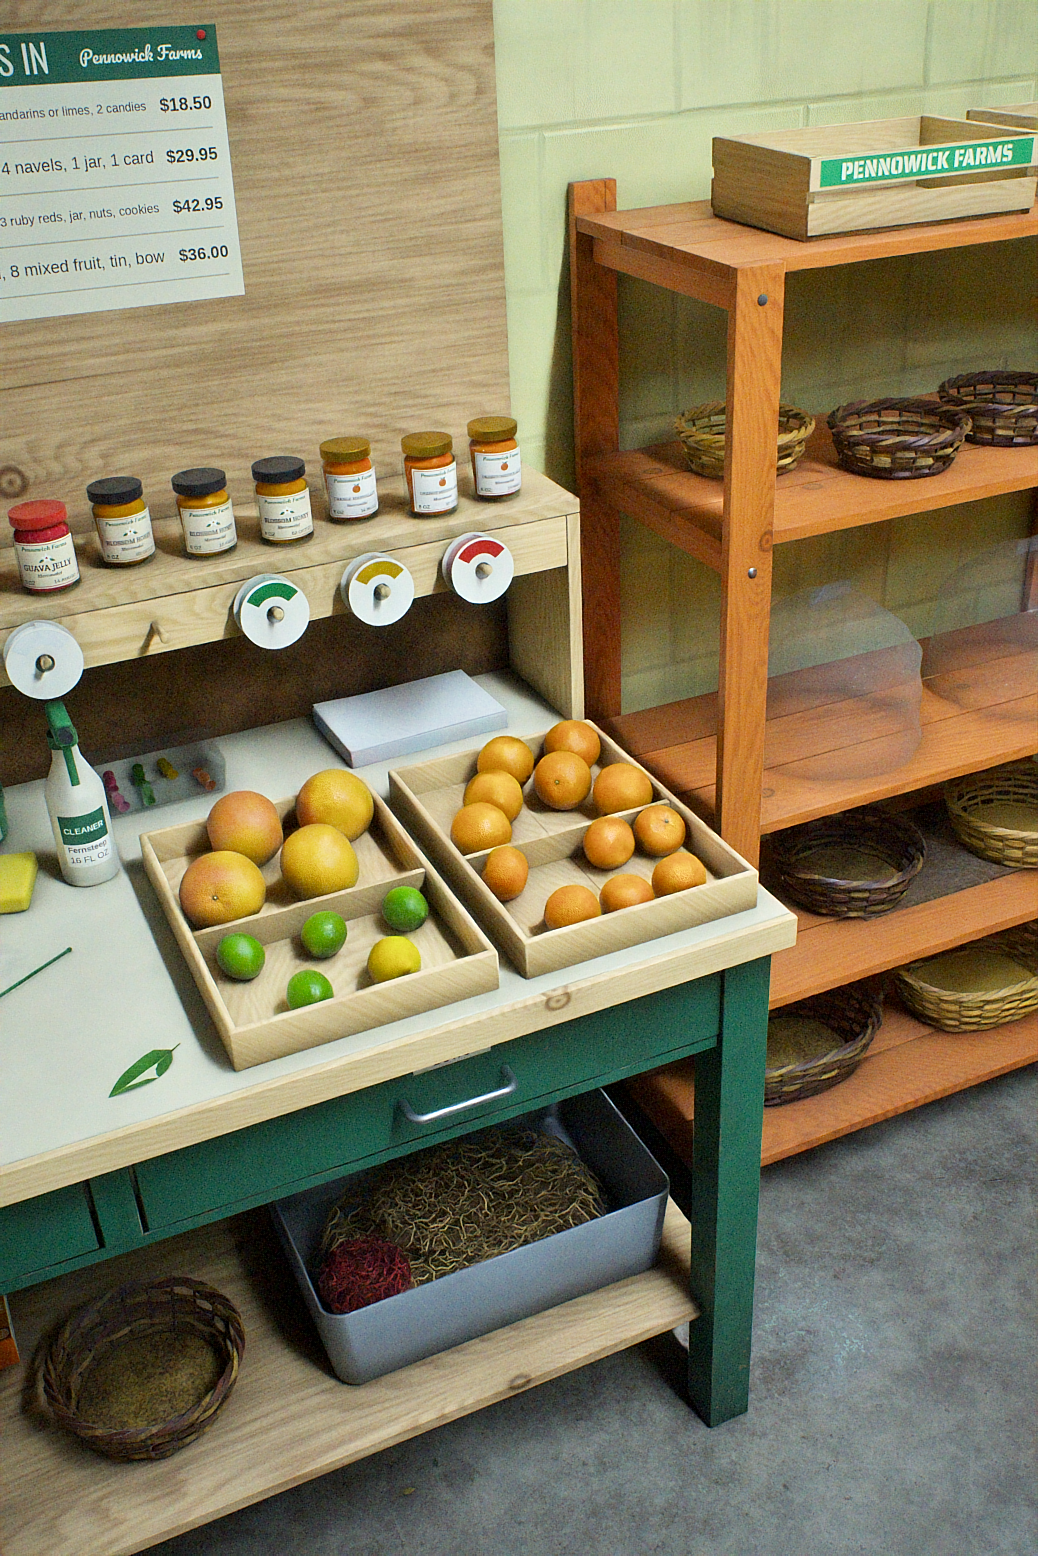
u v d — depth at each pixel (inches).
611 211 79.01
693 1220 78.49
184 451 75.55
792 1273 92.91
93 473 74.15
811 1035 104.66
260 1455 73.69
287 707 84.55
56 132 66.83
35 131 66.47
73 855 70.02
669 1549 77.68
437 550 74.64
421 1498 80.80
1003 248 91.67
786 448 79.50
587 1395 85.94
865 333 90.18
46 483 73.41
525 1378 76.88
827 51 81.17
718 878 68.92
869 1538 77.72
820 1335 88.82
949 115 86.03
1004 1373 85.99
